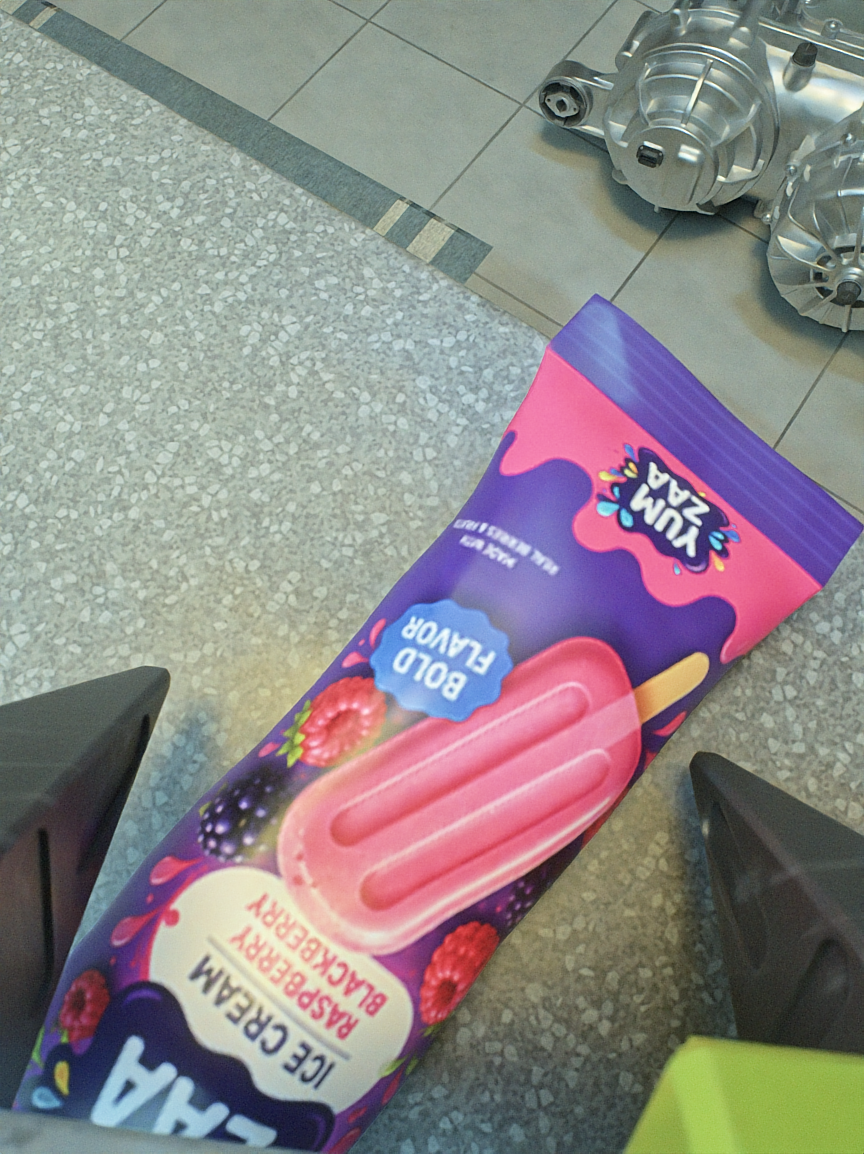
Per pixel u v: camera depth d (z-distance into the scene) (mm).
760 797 115
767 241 1259
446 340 165
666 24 1097
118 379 162
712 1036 130
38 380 162
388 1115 126
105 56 1345
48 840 83
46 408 160
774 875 99
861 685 146
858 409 1178
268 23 1374
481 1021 130
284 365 163
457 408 161
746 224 1267
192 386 162
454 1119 126
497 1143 125
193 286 168
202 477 156
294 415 160
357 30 1371
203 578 151
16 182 175
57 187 175
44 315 166
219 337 165
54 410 160
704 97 1053
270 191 175
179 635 147
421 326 166
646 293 1229
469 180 1284
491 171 1290
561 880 136
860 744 143
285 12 1382
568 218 1266
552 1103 127
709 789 121
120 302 167
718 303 1226
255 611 149
